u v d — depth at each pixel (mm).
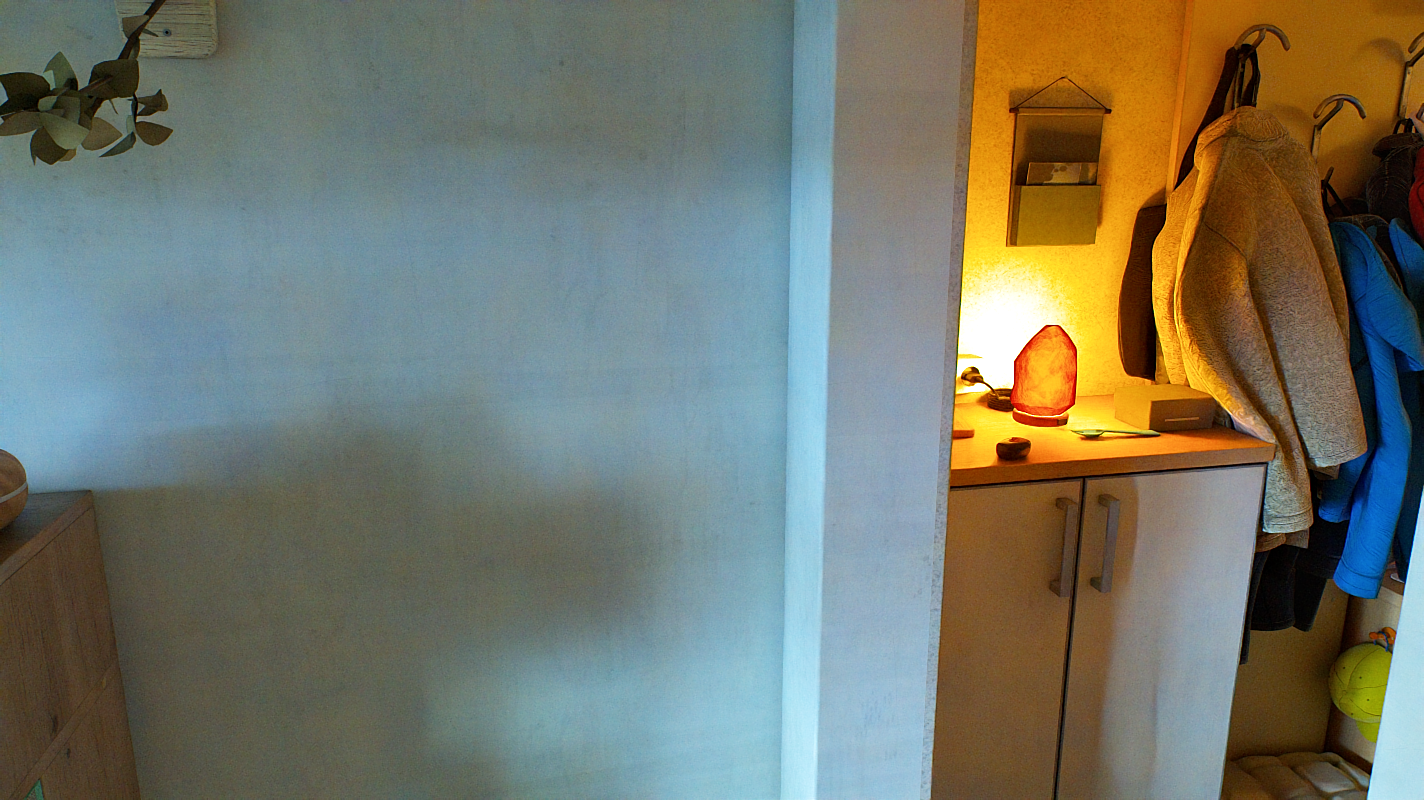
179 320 1114
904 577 1239
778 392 1301
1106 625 1631
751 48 1188
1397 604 2087
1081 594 1605
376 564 1232
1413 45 1839
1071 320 1897
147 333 1110
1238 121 1723
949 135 1115
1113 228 1871
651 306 1234
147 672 1199
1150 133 1841
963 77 1103
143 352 1113
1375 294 1732
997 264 1833
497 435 1228
